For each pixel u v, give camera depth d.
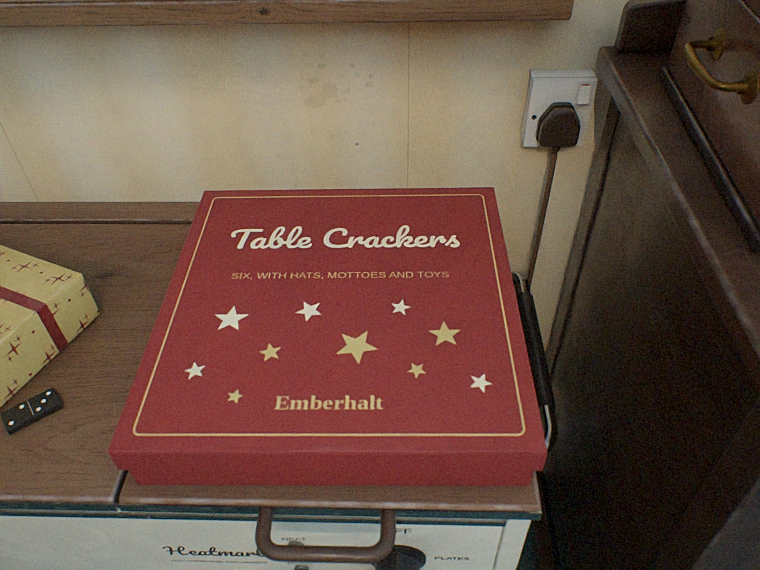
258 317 0.581
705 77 0.471
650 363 0.625
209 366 0.540
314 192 0.722
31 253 0.749
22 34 0.740
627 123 0.608
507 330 0.561
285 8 0.664
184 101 0.792
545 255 0.946
